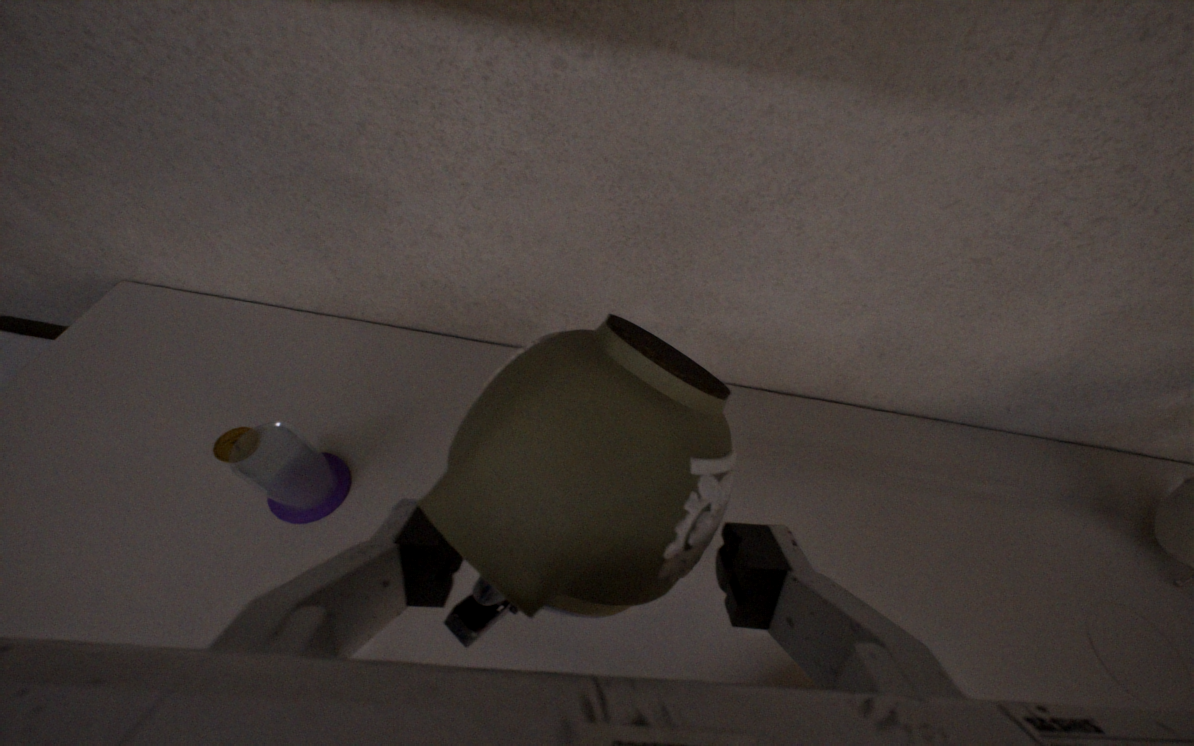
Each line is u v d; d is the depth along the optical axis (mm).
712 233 254
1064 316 270
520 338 356
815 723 53
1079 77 174
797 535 297
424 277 313
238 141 244
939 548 303
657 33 180
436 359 345
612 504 73
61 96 236
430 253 294
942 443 355
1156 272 238
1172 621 293
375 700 51
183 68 216
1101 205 213
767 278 275
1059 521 326
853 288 273
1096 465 360
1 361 356
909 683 67
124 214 300
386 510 275
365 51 199
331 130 232
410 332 357
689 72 190
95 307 336
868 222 236
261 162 253
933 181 214
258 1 189
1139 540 325
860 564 290
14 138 261
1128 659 276
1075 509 334
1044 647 274
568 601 92
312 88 216
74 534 248
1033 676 264
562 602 93
